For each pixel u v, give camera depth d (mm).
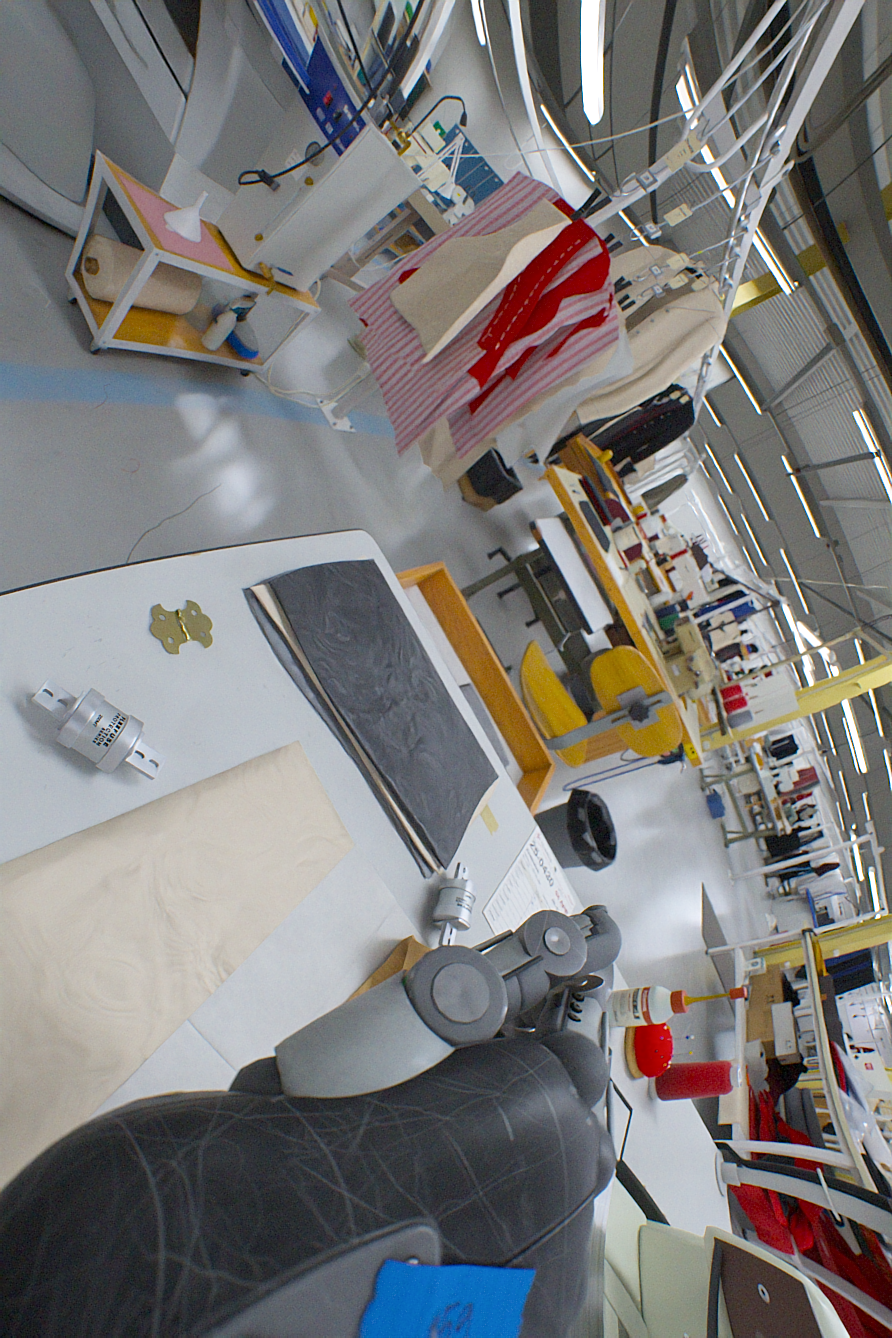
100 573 236
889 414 7249
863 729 15635
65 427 983
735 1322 268
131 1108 56
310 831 287
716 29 6390
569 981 124
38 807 174
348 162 934
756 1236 2262
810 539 14533
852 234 2695
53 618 207
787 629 15888
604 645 4414
